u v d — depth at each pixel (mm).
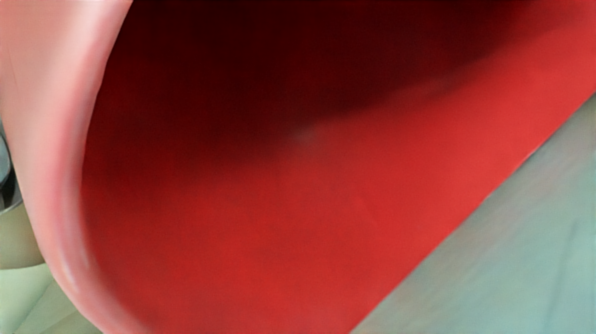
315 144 193
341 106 198
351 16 207
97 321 144
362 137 196
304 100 198
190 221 172
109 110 171
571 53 197
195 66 194
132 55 186
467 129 197
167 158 176
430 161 195
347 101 199
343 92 200
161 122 180
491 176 193
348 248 185
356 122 197
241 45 200
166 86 187
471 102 199
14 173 227
